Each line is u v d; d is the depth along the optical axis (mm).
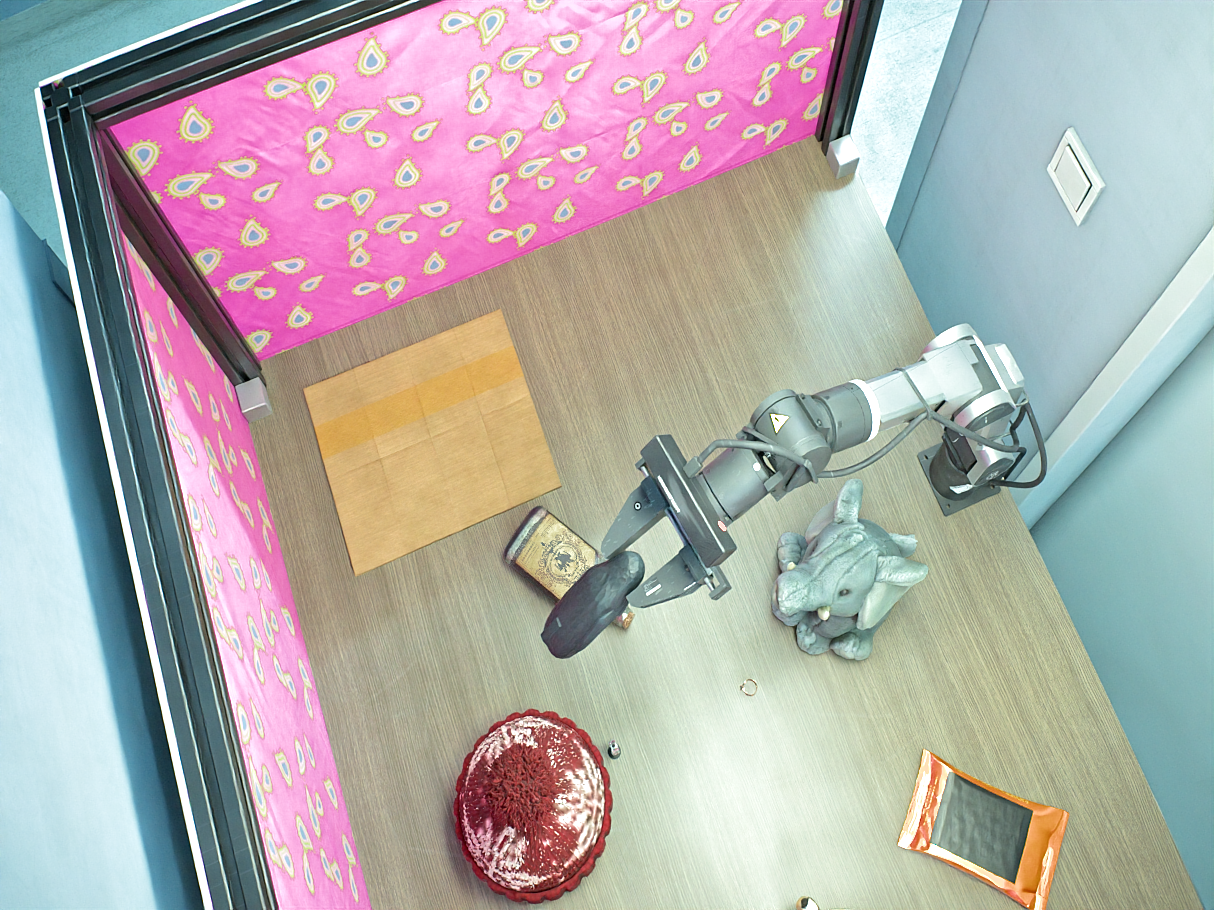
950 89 1735
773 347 1750
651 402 1724
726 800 1544
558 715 1525
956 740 1565
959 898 1503
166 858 1023
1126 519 1851
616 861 1522
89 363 1077
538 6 1374
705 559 1115
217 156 1364
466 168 1569
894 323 1759
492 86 1456
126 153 1302
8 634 857
